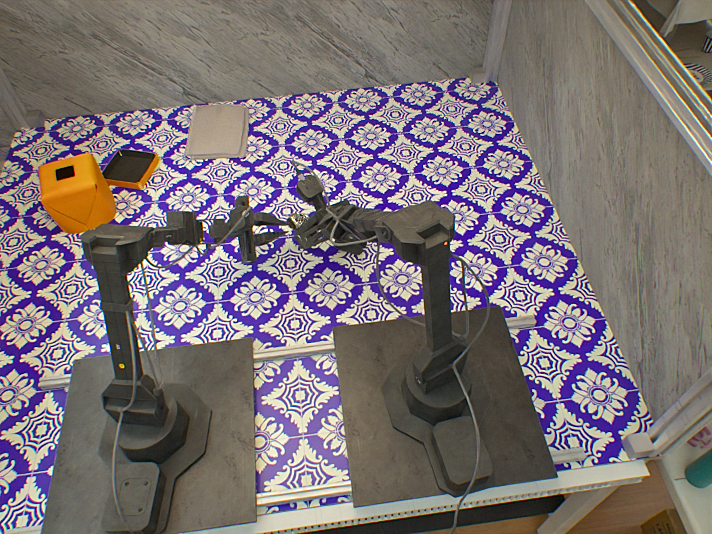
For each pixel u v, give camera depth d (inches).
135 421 40.41
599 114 47.25
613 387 46.46
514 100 66.09
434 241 33.26
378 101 69.67
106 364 47.47
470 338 48.28
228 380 46.37
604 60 45.47
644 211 42.40
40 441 44.67
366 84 71.04
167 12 60.62
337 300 52.14
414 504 41.39
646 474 42.35
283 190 60.78
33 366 48.66
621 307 47.42
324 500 41.57
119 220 58.64
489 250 55.31
